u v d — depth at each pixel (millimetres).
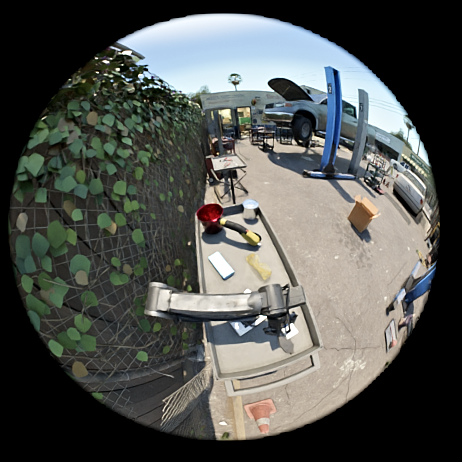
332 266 1193
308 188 2321
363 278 928
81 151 179
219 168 1391
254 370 274
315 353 243
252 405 313
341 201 1931
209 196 2507
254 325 415
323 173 2467
